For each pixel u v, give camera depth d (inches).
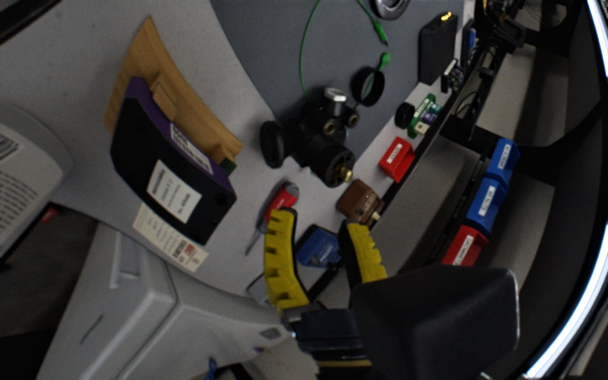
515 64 45.66
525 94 39.14
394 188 23.13
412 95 21.12
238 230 7.61
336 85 11.91
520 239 21.47
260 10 6.97
